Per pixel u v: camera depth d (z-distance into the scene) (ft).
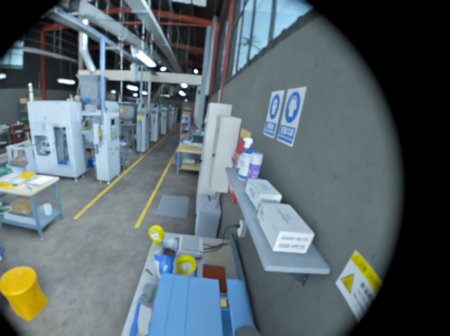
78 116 14.068
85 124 31.943
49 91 31.666
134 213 11.666
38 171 14.972
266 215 2.312
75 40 35.702
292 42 3.094
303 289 2.233
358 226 1.553
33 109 13.000
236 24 11.079
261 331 3.151
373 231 1.372
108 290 6.708
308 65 2.583
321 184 2.184
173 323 1.987
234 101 8.580
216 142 7.654
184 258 4.415
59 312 5.631
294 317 2.291
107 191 14.078
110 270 7.569
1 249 6.874
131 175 17.490
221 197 9.355
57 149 15.541
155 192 14.631
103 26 14.249
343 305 1.532
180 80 28.100
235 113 8.088
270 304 3.031
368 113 1.500
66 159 15.173
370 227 1.412
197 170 18.622
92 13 12.240
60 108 12.866
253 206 2.952
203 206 8.997
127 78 28.492
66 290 6.435
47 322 5.228
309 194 2.415
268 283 3.249
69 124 13.277
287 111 3.239
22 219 8.537
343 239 1.721
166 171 19.363
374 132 1.434
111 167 15.246
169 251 4.231
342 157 1.858
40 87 29.483
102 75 12.119
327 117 2.143
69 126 13.334
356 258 1.505
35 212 8.042
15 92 24.497
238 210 5.941
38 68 28.026
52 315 5.484
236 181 3.938
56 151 15.215
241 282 2.247
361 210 1.542
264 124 4.408
